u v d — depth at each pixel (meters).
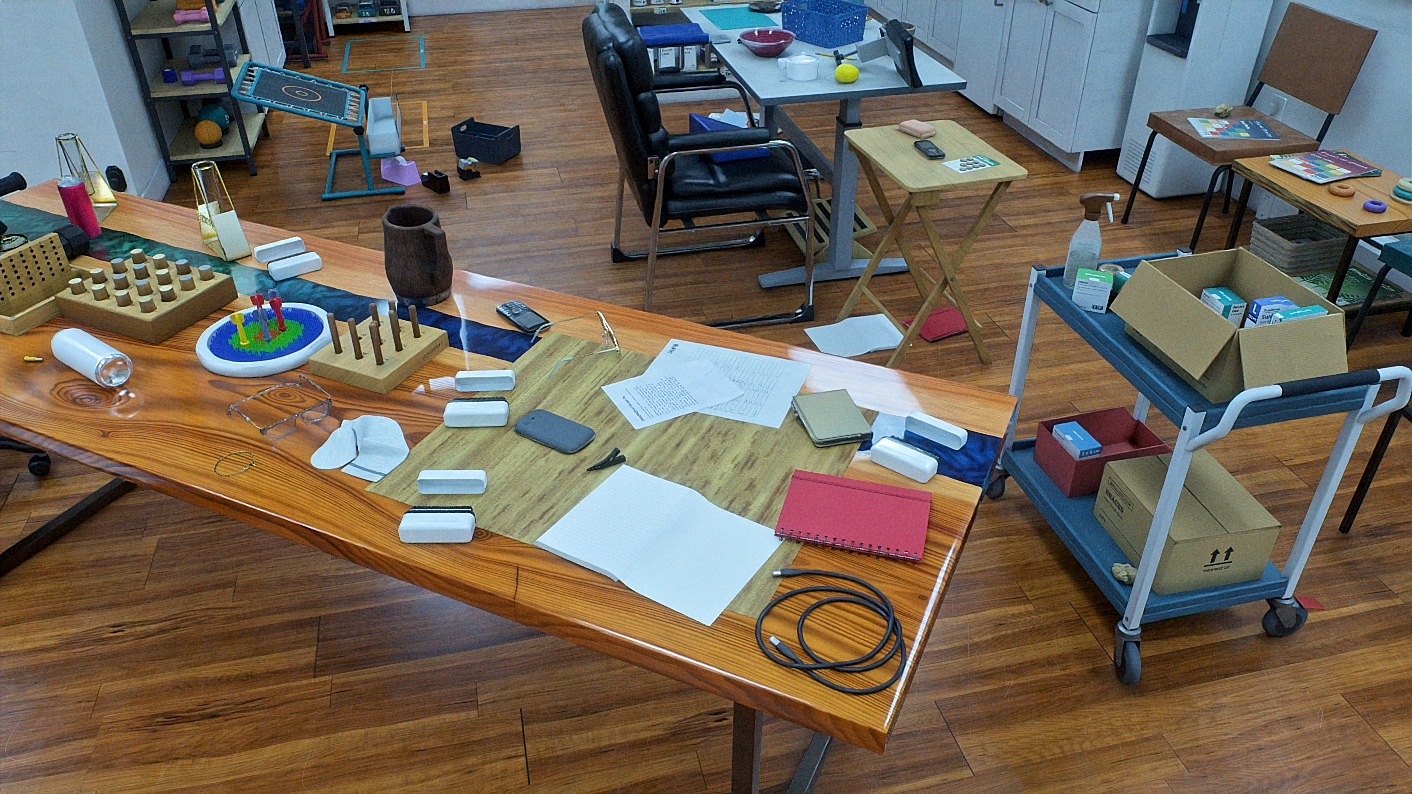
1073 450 2.504
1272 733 2.136
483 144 4.764
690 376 1.860
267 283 2.171
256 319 2.002
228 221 2.238
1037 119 4.820
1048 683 2.247
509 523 1.530
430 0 7.066
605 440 1.702
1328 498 2.121
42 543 2.605
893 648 1.314
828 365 1.895
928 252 4.015
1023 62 4.881
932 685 2.243
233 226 2.245
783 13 3.813
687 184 3.291
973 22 5.304
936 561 1.461
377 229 4.206
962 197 4.461
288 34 6.395
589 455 1.668
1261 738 2.126
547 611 1.383
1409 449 2.947
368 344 1.896
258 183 4.616
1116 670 2.257
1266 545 2.220
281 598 2.468
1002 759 2.086
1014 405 1.788
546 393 1.818
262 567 2.557
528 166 4.777
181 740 2.130
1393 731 2.140
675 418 1.754
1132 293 2.106
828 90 3.317
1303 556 2.209
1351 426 2.023
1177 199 4.437
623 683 2.251
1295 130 3.805
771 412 1.767
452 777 2.054
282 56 5.828
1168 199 4.437
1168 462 2.375
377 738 2.133
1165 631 2.372
